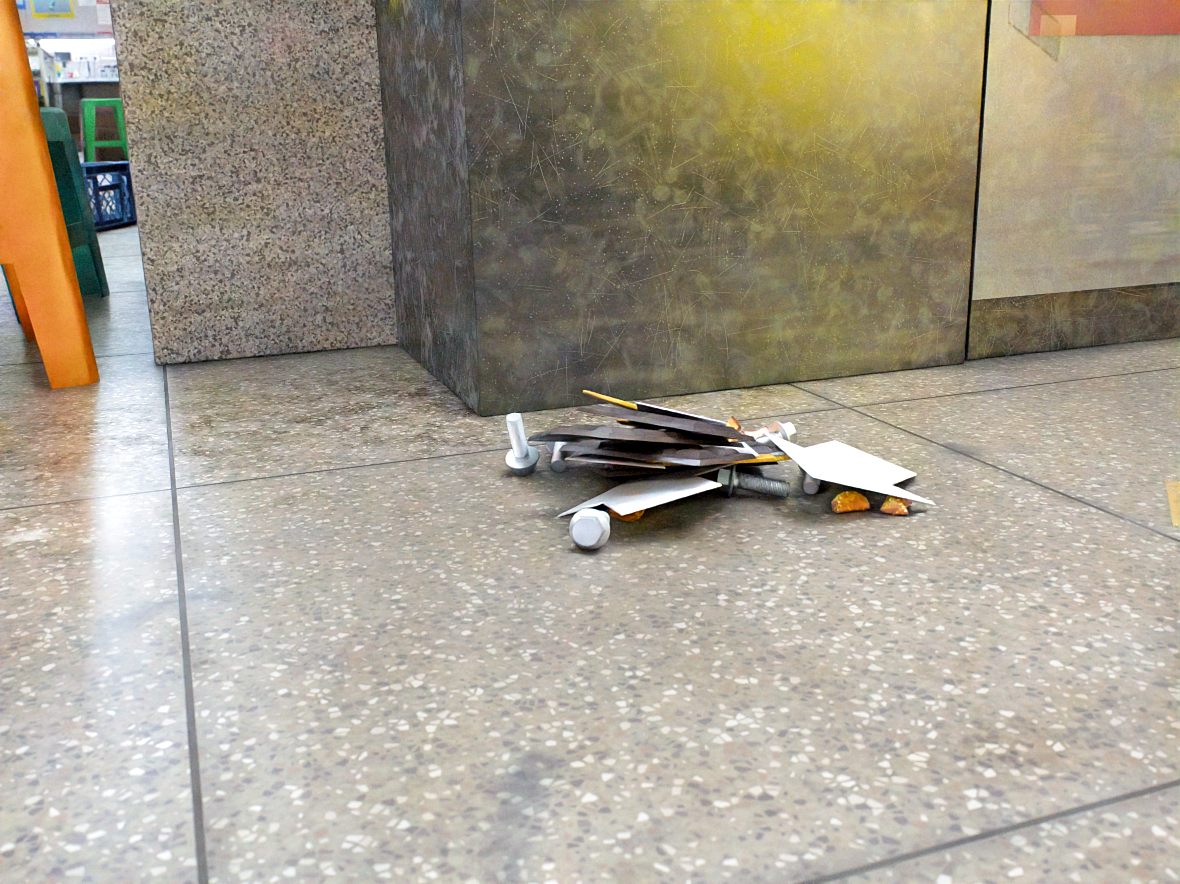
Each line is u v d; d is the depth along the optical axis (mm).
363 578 713
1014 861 432
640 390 1139
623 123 1066
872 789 480
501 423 1067
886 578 695
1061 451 941
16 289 1508
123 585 711
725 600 669
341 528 802
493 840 452
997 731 522
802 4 1098
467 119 1016
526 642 621
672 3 1054
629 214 1090
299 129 1346
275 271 1376
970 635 618
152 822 469
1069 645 604
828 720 535
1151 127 1275
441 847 448
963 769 493
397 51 1249
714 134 1100
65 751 523
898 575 699
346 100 1356
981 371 1231
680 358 1146
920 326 1235
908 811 464
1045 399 1108
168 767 509
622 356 1124
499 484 890
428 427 1059
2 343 1521
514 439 891
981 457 930
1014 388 1154
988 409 1077
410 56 1192
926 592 674
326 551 759
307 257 1384
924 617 641
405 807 475
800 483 876
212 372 1314
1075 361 1269
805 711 543
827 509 817
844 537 763
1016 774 488
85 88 12965
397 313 1425
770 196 1136
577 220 1074
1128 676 570
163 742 529
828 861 435
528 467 900
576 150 1057
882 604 659
